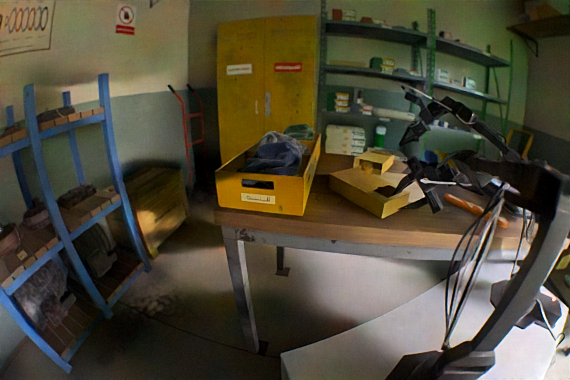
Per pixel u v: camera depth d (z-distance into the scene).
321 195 0.680
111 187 1.420
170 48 1.876
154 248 1.482
